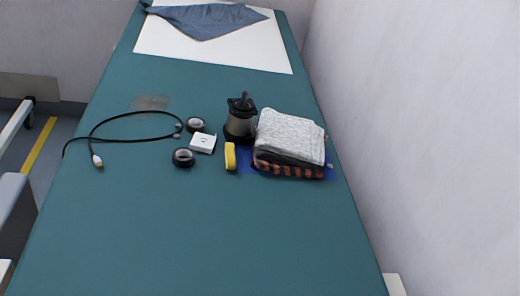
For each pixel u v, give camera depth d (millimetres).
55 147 1796
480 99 666
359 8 1228
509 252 570
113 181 711
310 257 668
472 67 692
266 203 747
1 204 684
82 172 712
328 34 1506
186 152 799
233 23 1438
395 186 923
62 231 605
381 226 972
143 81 1000
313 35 1705
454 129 731
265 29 1463
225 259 629
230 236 667
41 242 580
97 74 1855
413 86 884
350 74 1254
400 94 938
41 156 1731
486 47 658
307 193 794
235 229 682
